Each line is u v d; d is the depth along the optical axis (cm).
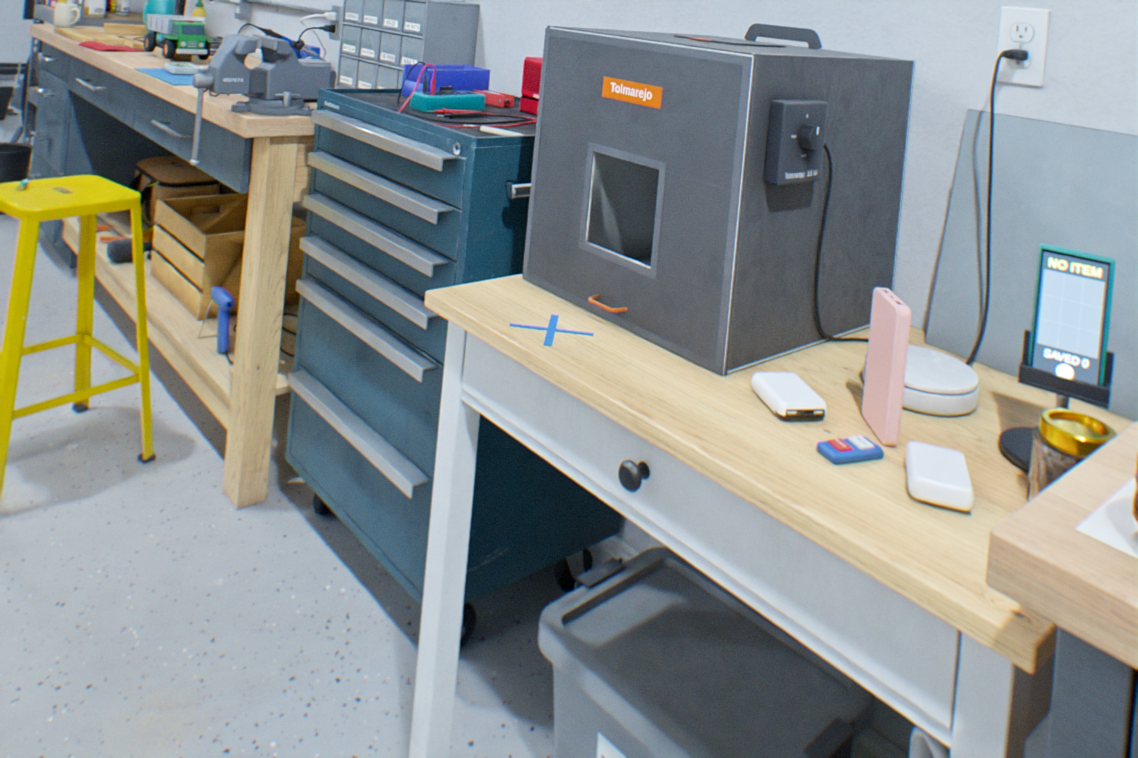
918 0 146.9
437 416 158.6
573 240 138.4
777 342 123.3
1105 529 60.1
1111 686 57.6
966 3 140.9
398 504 166.2
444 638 135.6
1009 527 59.4
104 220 334.4
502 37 230.8
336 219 184.3
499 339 123.0
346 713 149.8
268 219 202.9
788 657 133.9
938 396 109.5
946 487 88.5
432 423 159.6
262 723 146.2
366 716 149.6
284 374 224.1
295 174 206.8
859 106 133.4
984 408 113.6
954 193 137.3
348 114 190.4
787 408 104.2
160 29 289.2
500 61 230.7
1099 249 121.5
